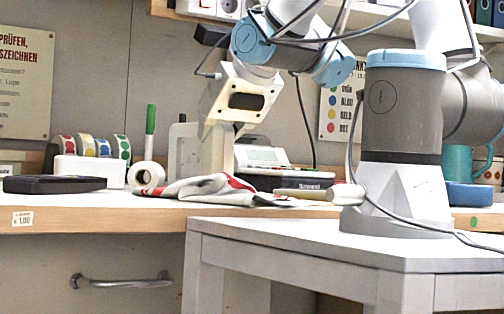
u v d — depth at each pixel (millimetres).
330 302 2356
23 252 1199
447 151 2254
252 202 1322
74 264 1242
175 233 1245
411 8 1246
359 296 941
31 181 1271
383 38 2506
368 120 1122
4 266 1185
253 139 1824
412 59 1096
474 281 935
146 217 1212
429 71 1100
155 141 2104
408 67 1096
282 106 2314
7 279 1188
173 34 2120
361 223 1096
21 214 1110
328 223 1254
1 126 1878
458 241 1086
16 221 1107
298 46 1297
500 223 1630
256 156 1775
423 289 900
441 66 1112
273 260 1066
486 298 944
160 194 1374
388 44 2518
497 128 1221
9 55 1882
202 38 1499
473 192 1673
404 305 889
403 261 889
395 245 986
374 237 1072
